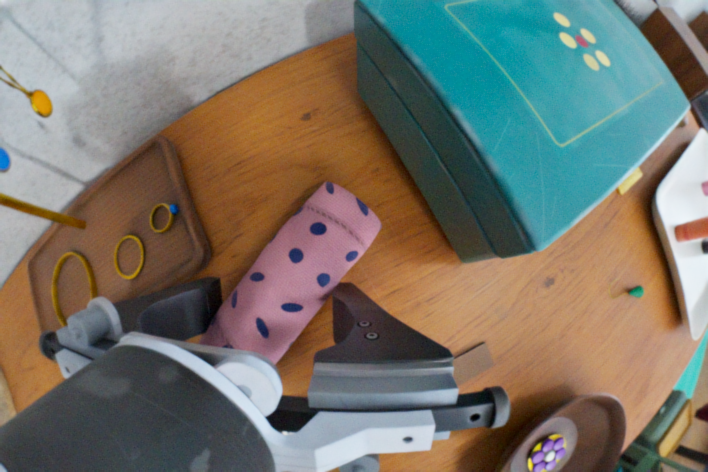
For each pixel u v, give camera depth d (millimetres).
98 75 129
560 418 152
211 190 188
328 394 68
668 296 172
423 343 89
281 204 186
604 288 175
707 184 181
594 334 169
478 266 179
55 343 68
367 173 190
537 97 101
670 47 228
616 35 115
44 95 78
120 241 169
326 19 208
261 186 188
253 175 190
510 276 178
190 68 181
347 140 195
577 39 111
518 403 160
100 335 70
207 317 139
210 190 188
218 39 172
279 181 189
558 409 127
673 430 517
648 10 417
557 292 175
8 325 156
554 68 105
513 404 160
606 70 107
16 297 164
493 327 171
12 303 162
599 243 182
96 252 169
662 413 600
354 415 65
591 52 109
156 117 201
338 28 225
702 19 311
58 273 164
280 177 190
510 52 105
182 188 174
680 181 192
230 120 198
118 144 194
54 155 147
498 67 103
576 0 120
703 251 174
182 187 175
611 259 180
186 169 191
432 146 132
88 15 89
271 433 55
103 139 177
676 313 169
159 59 155
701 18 312
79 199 186
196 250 163
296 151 193
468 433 157
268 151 193
